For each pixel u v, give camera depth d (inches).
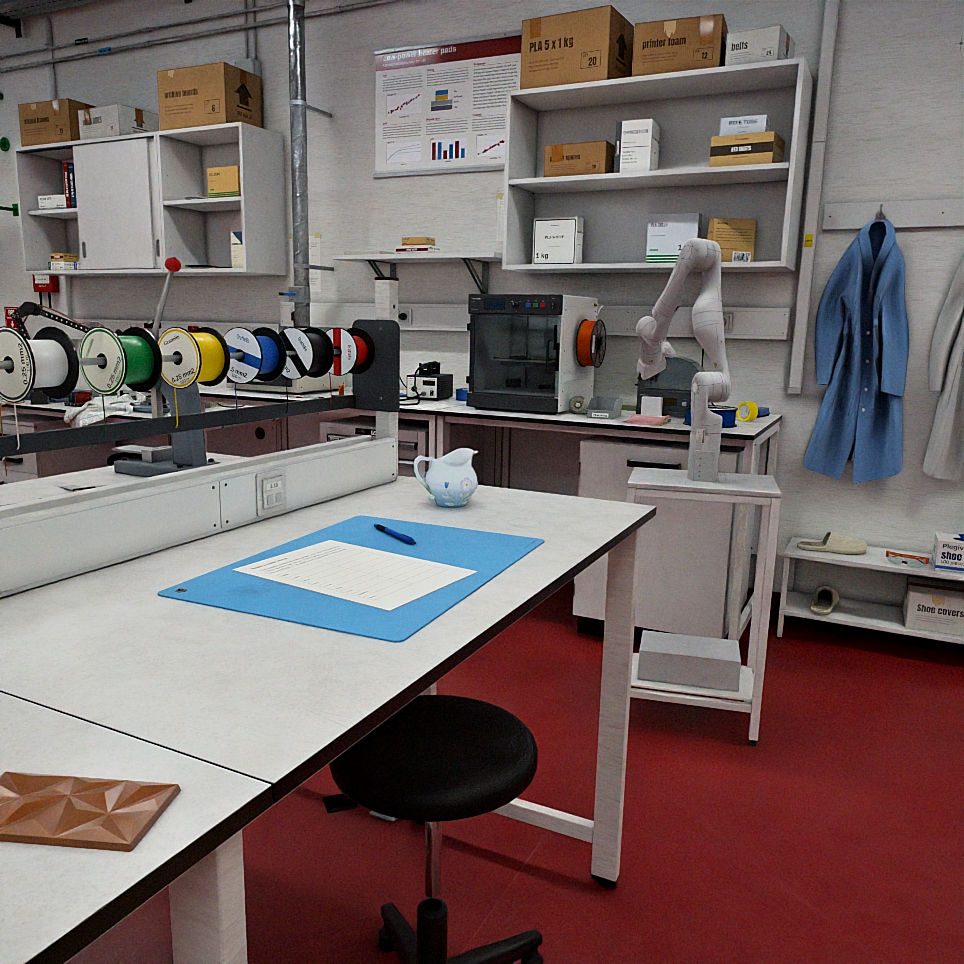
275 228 176.99
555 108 146.62
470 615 41.72
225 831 24.54
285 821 83.27
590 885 74.74
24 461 190.52
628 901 72.77
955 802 89.09
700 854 79.44
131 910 21.57
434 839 54.43
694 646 105.03
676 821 84.64
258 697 32.27
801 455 139.90
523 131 144.85
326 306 175.26
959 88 121.41
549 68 136.01
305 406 70.33
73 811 24.00
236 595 43.62
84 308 213.09
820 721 106.77
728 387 97.53
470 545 54.26
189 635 38.36
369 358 72.03
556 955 66.39
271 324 182.83
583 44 132.58
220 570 47.84
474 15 152.91
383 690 33.10
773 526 94.57
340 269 175.60
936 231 125.70
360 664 35.54
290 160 176.71
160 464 75.19
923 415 130.64
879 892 74.61
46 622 39.60
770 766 95.60
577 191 148.09
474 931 68.81
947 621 124.42
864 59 126.19
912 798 89.68
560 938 68.23
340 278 175.98
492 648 128.34
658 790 90.20
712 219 132.66
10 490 68.52
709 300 98.51
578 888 74.31
